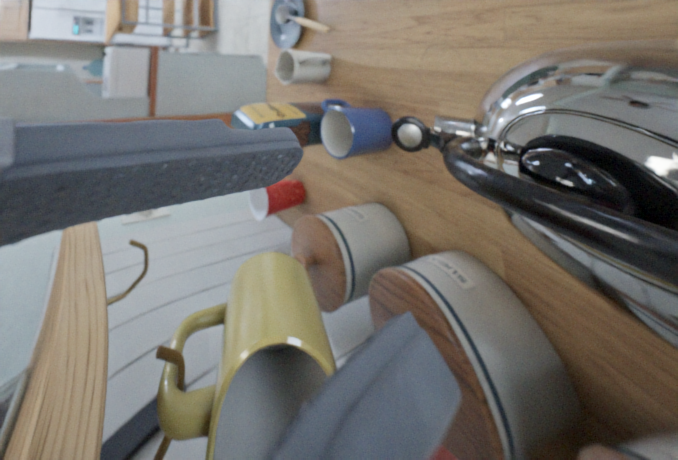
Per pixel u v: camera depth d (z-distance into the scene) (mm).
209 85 2406
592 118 282
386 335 89
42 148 82
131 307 561
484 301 414
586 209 211
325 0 755
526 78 330
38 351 326
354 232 517
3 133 80
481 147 320
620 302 301
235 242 745
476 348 378
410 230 548
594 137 278
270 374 293
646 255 203
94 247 303
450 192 496
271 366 298
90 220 98
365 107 594
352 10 682
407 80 566
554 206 216
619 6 376
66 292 255
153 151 98
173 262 668
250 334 230
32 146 82
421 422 83
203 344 499
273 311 242
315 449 69
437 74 521
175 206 934
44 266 686
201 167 107
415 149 360
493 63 455
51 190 83
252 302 255
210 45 3869
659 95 274
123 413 443
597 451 333
